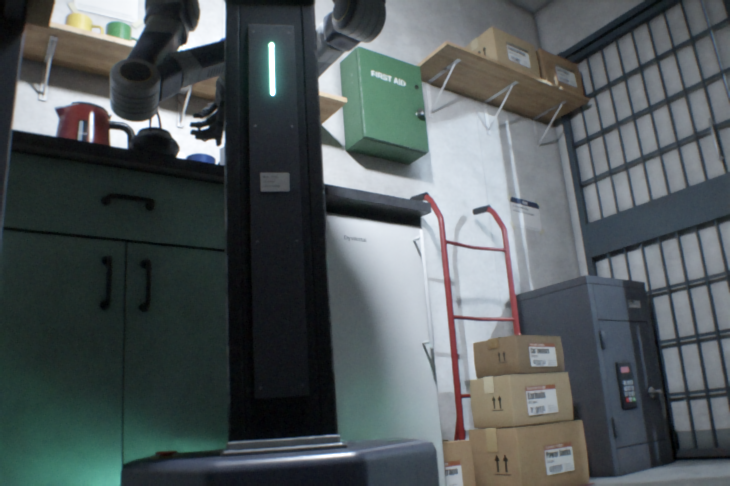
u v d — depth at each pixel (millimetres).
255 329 894
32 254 1175
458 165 2737
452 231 2609
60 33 1657
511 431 1912
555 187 3129
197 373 1309
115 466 1166
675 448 2514
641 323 2530
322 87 2395
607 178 2967
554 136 3244
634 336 2476
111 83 1067
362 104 2302
